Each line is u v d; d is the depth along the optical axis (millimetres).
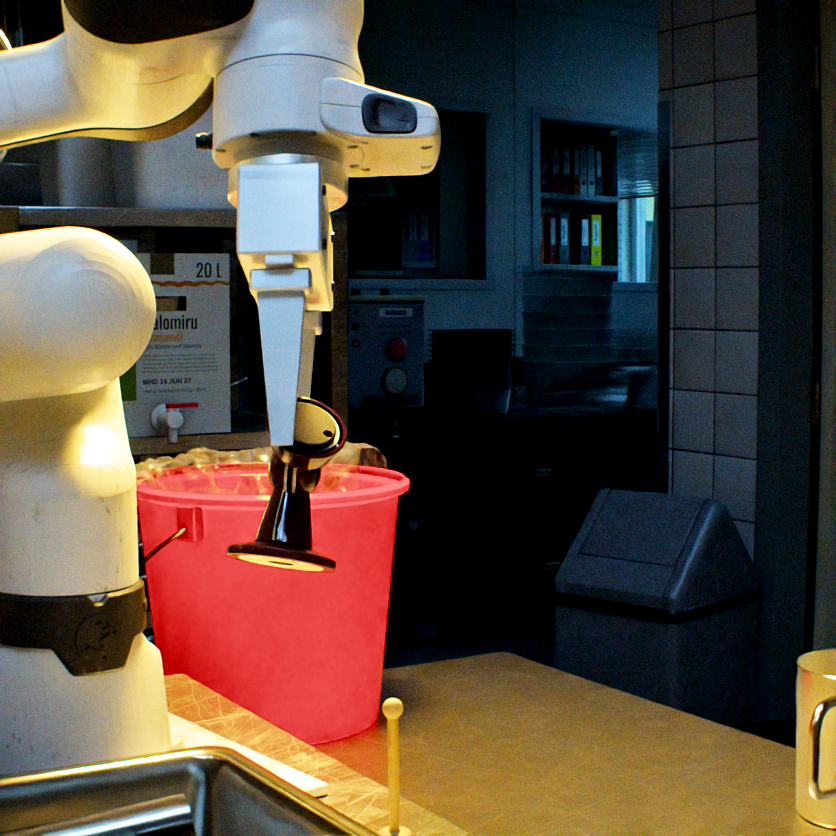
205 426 2781
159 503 1404
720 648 3228
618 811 1222
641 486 5883
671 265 3630
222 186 2796
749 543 3436
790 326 3324
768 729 2812
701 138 3507
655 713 1523
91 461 980
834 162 3299
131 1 774
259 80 794
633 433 5899
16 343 887
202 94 903
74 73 879
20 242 913
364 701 1458
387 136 799
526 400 6443
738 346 3439
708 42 3461
